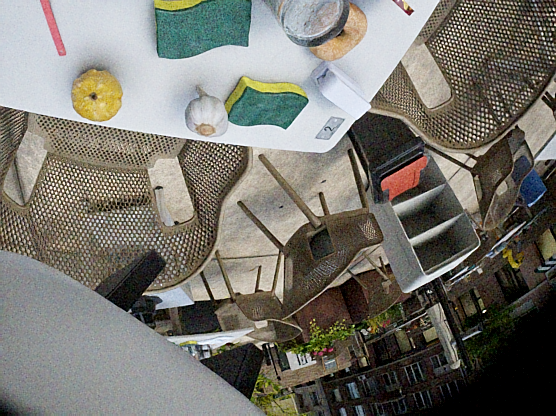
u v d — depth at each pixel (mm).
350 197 2504
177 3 406
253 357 58
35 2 372
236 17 411
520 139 1849
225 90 514
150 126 530
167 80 482
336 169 2173
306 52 501
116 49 436
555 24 1874
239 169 829
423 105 881
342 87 489
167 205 2036
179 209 2089
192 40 418
